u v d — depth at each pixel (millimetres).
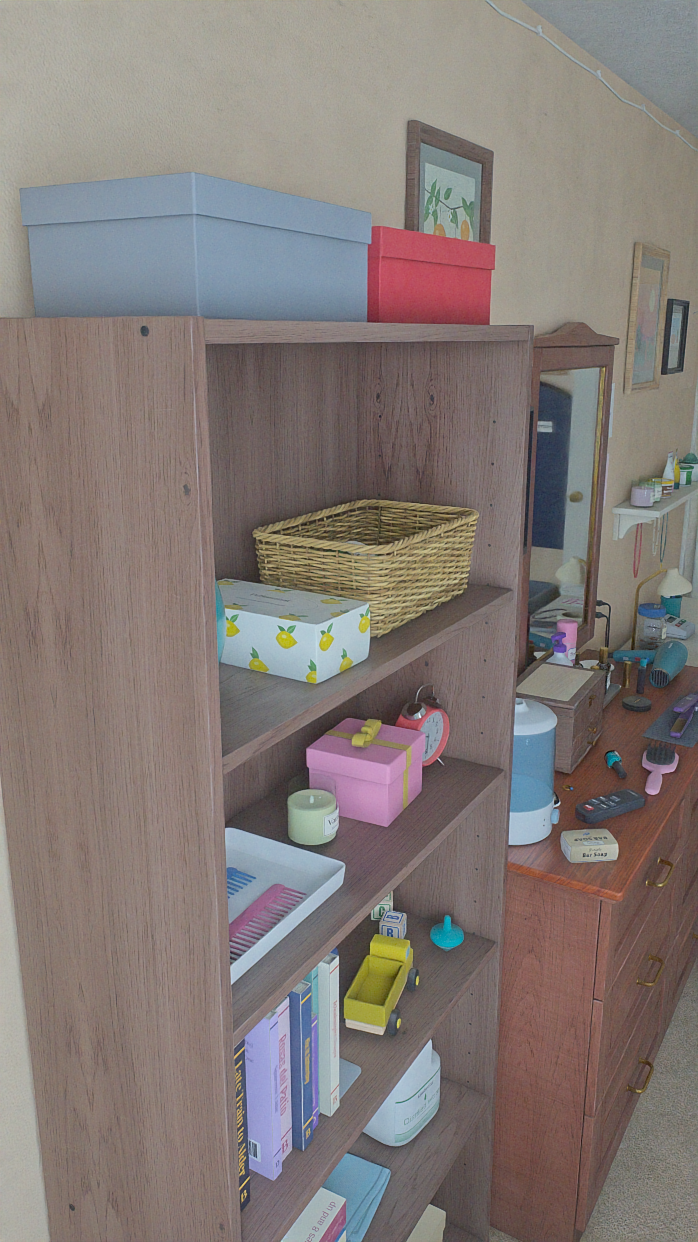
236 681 1119
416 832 1408
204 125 1226
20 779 1043
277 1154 1218
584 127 2388
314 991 1259
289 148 1383
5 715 1029
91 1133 1134
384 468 1593
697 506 5070
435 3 1679
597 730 2289
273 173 1359
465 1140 1708
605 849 1765
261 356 1351
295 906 1218
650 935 2087
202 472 823
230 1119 1009
